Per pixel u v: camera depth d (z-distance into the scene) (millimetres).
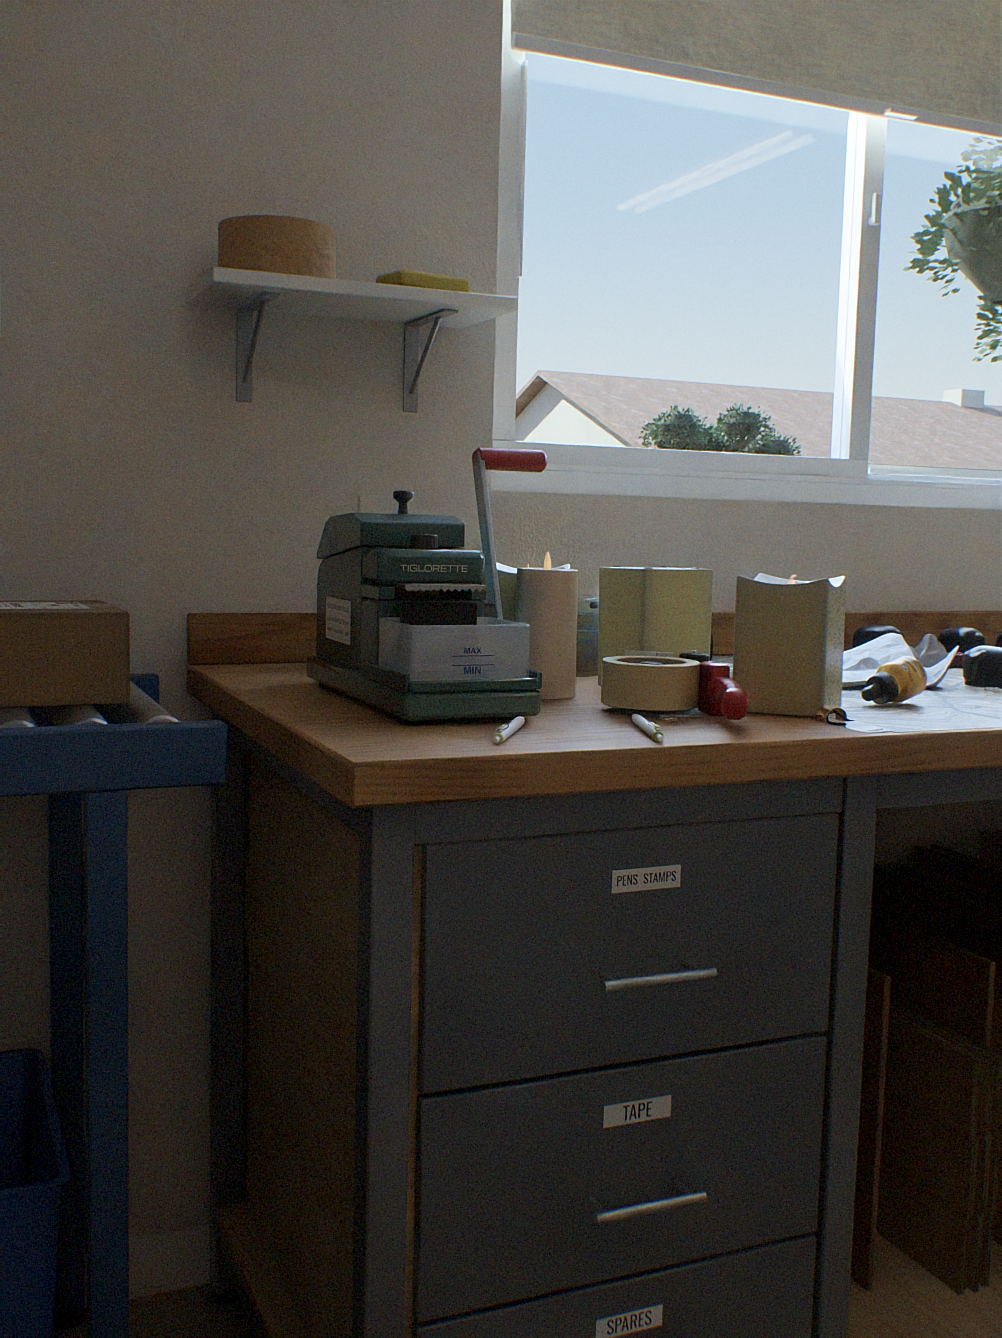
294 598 1862
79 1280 1797
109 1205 1366
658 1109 1299
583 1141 1268
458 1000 1199
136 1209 1864
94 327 1717
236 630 1803
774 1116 1358
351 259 1843
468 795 1151
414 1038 1204
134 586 1772
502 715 1339
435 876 1177
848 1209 1414
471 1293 1237
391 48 1834
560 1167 1261
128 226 1721
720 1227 1345
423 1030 1189
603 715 1418
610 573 1639
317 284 1637
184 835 1835
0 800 1733
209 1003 1875
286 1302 1610
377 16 1822
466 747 1195
